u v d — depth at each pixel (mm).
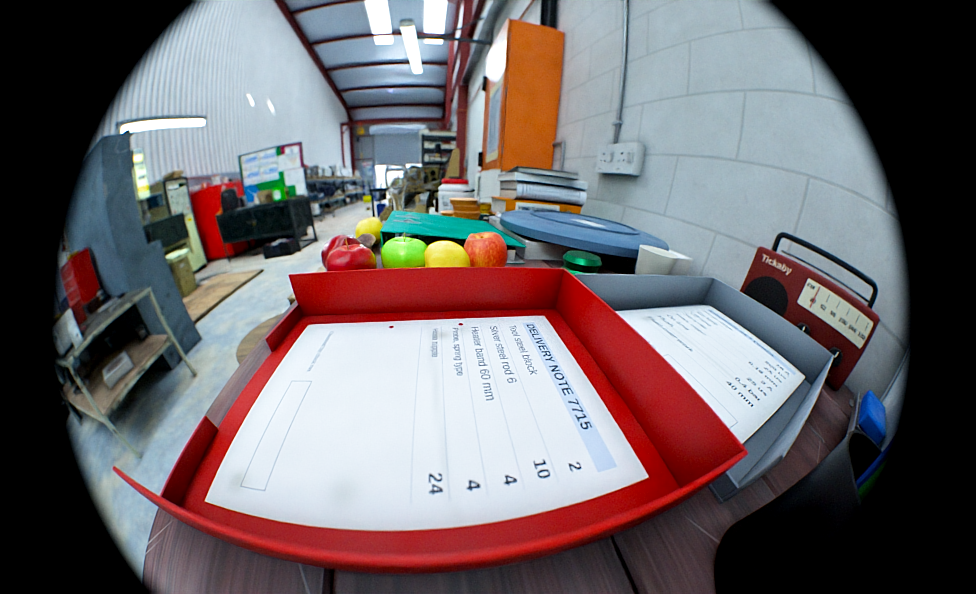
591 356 233
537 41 873
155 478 457
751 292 314
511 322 280
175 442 661
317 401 163
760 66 182
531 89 1035
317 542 84
